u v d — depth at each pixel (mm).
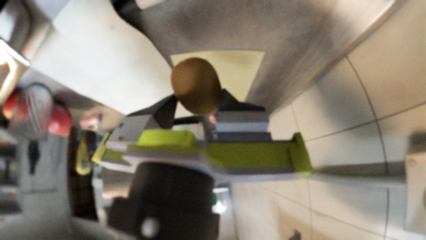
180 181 53
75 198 4134
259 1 87
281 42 146
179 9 87
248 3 90
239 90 275
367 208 88
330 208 150
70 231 983
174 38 122
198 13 97
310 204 200
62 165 1295
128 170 84
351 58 97
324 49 115
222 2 88
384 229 57
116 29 76
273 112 289
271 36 136
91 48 87
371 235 70
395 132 62
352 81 105
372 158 90
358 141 110
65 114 145
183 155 55
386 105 69
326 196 162
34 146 692
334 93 138
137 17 81
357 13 54
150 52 131
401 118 55
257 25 119
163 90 227
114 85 169
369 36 64
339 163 140
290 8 92
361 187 102
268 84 262
